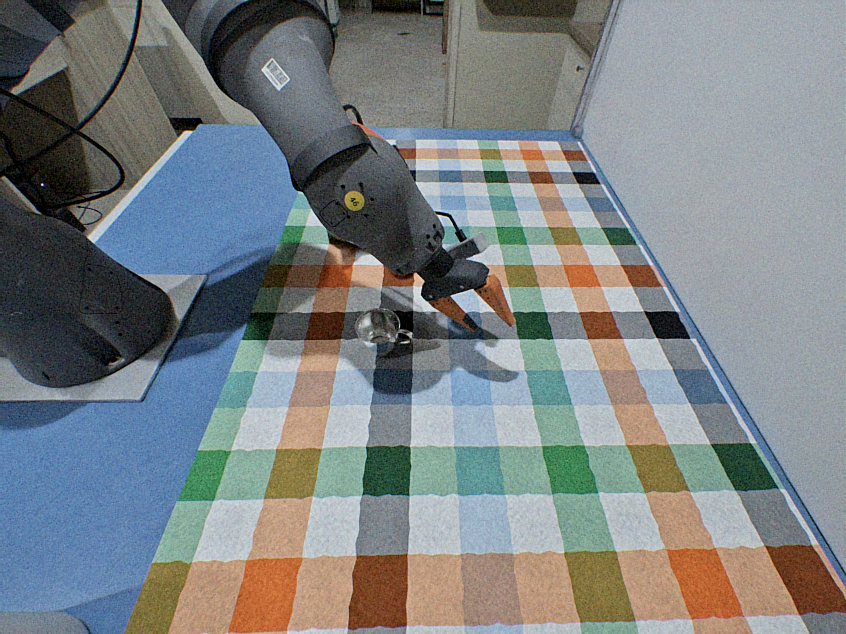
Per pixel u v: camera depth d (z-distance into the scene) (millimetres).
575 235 877
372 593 432
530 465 531
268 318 692
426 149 1132
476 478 518
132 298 614
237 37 337
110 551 455
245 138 1155
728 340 636
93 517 478
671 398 606
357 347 655
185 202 928
